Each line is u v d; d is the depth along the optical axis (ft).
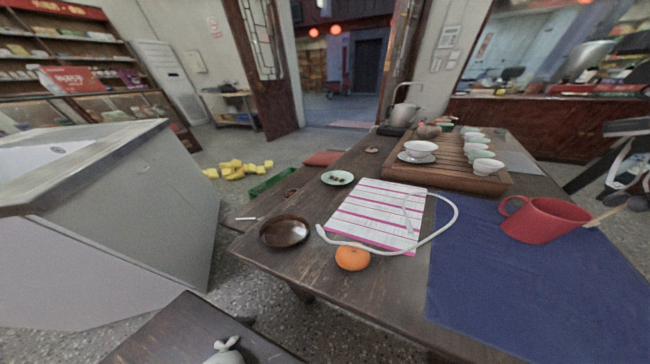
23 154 2.325
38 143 2.384
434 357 2.089
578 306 0.875
